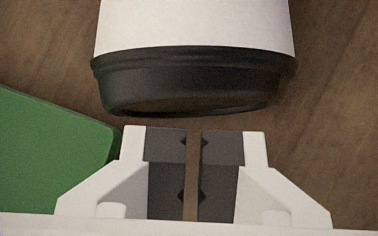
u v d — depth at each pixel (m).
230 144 0.192
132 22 0.249
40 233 0.147
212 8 0.244
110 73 0.255
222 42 0.243
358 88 0.296
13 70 0.323
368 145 0.295
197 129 0.308
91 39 0.316
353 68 0.296
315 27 0.299
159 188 0.188
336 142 0.297
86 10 0.317
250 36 0.246
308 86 0.299
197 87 0.243
